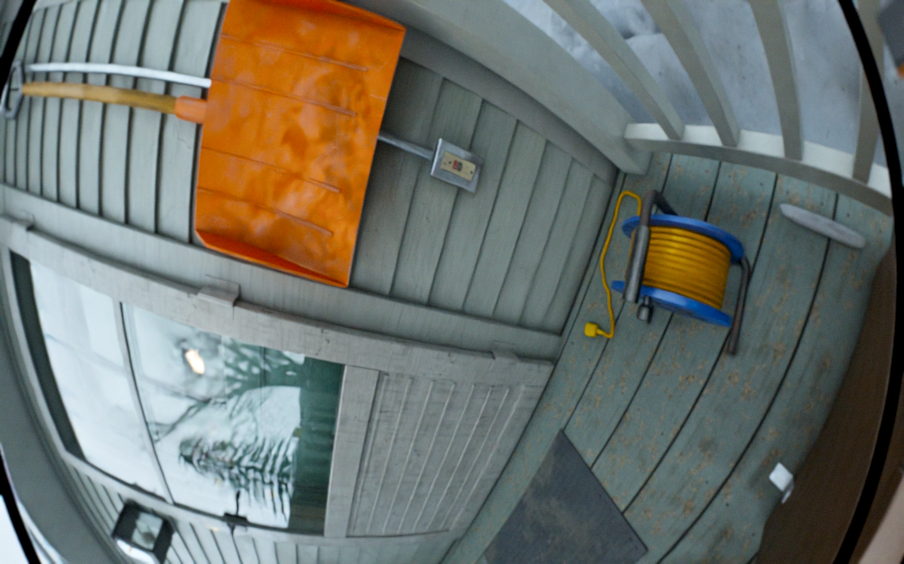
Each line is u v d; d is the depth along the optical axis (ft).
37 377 0.999
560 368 2.713
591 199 2.424
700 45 0.690
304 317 1.918
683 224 1.048
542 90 1.639
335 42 1.276
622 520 1.608
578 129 1.951
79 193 1.074
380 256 2.024
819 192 0.649
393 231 1.985
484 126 1.934
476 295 2.385
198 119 1.227
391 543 3.123
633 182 2.164
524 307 2.602
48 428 1.128
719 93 0.799
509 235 2.269
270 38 1.210
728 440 1.068
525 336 2.598
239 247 1.451
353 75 1.326
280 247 1.578
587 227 2.507
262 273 1.726
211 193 1.373
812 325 0.679
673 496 1.310
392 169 1.853
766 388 0.908
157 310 1.441
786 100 0.474
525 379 2.657
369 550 3.393
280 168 1.446
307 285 1.851
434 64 1.671
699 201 1.531
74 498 1.591
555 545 2.125
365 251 1.993
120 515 1.725
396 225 1.975
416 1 1.198
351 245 1.550
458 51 1.679
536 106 1.956
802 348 0.725
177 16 1.035
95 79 0.887
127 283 1.299
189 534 2.421
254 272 1.706
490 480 3.151
